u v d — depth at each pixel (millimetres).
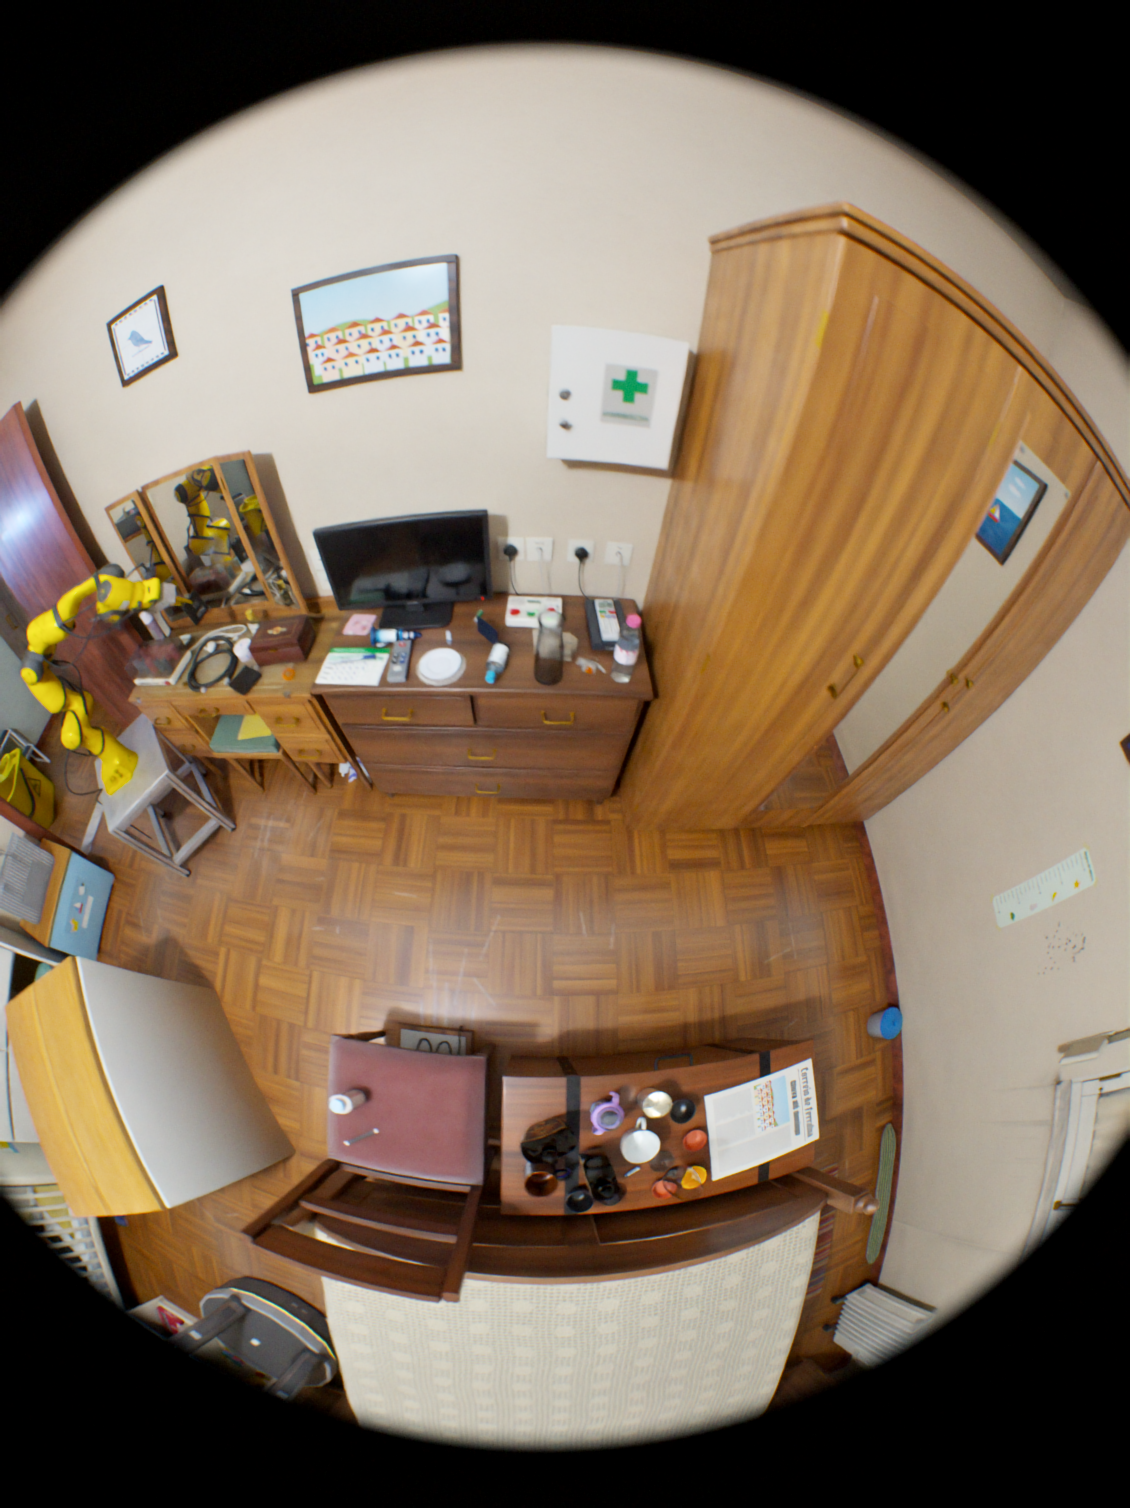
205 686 1174
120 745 1136
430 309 611
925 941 1164
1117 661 383
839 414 393
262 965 1345
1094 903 418
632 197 358
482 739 1347
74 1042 453
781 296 334
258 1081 1068
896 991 1243
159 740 1313
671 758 1193
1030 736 770
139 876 1457
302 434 859
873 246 146
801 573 646
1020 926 707
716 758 1184
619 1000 1378
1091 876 454
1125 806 358
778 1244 451
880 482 462
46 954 842
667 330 662
